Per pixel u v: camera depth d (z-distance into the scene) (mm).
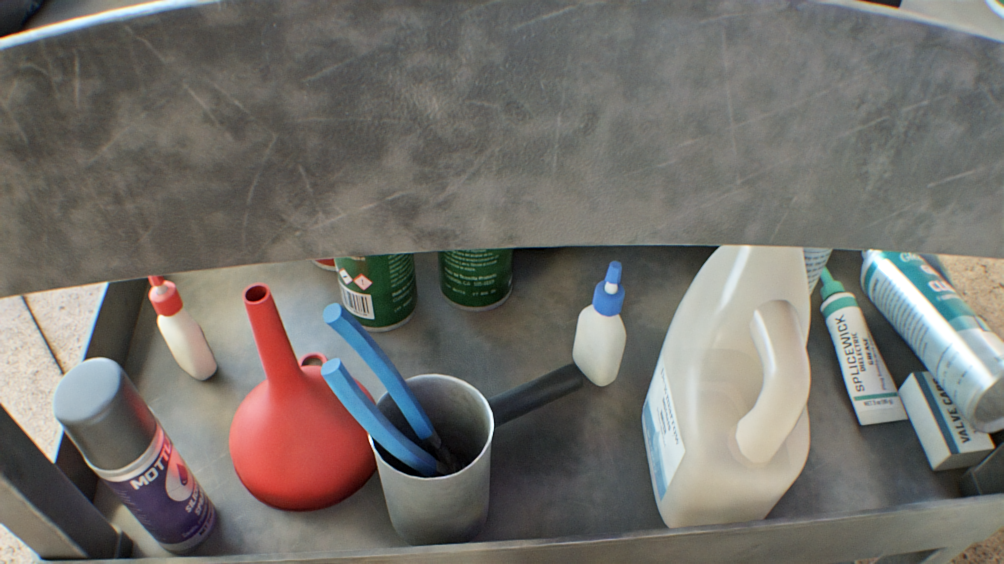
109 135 172
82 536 420
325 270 640
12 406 1155
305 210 206
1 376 1192
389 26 157
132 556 488
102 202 191
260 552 494
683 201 214
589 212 217
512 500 519
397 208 209
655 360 590
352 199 205
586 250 659
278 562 427
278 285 630
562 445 545
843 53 166
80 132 169
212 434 545
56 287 218
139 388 568
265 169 191
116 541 470
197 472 527
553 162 199
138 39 148
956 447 515
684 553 473
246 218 206
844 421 562
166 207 197
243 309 615
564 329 606
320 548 497
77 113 164
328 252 222
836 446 549
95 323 528
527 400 537
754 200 214
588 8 157
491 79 174
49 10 288
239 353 588
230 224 207
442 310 615
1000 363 461
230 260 220
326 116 179
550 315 614
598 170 202
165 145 178
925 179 205
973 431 524
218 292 626
